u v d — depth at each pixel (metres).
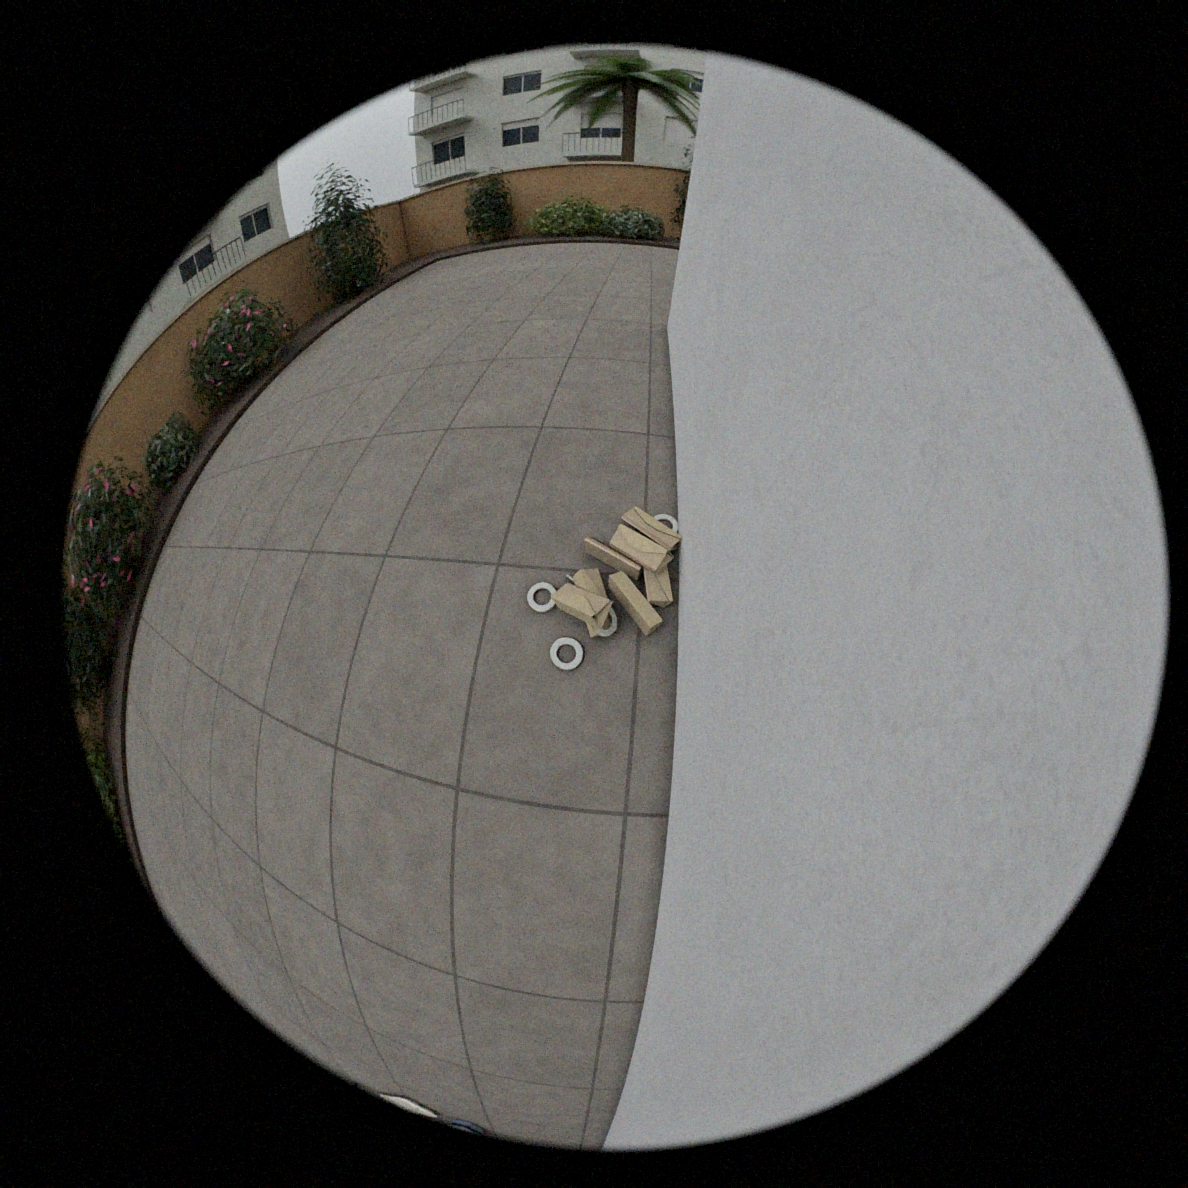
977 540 0.100
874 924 0.093
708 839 0.410
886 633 0.171
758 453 0.403
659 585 0.848
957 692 0.106
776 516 0.351
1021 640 0.070
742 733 0.381
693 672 0.659
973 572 0.103
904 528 0.157
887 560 0.174
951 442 0.109
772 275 0.288
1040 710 0.052
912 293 0.096
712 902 0.328
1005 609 0.081
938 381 0.106
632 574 0.884
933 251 0.056
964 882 0.054
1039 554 0.060
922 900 0.072
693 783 0.540
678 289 1.177
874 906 0.102
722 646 0.504
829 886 0.151
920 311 0.097
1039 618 0.060
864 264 0.126
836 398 0.219
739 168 0.252
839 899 0.134
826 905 0.143
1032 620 0.064
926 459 0.132
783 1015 0.097
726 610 0.504
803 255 0.204
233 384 1.318
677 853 0.541
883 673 0.169
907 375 0.131
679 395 1.097
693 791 0.531
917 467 0.141
